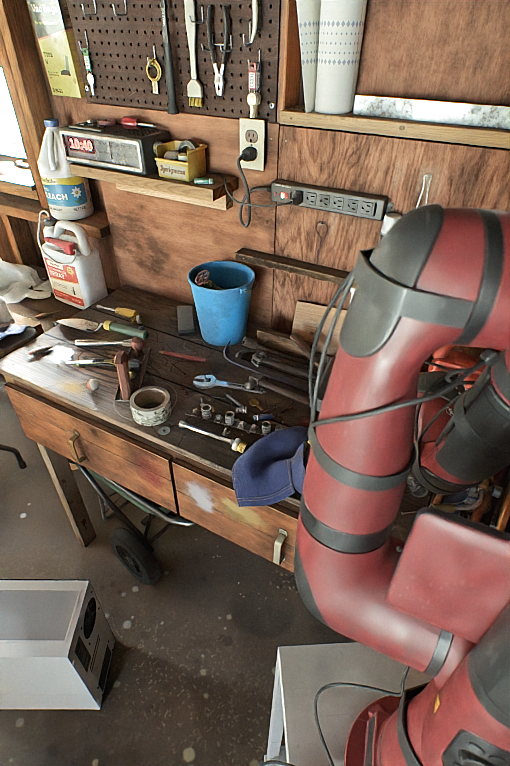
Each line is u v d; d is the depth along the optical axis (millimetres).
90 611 1372
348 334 378
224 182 1192
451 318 325
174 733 1415
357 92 1082
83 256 1518
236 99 1134
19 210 1706
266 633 1646
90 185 1651
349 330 376
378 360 356
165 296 1642
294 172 1162
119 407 1179
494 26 904
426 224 321
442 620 443
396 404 367
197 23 1080
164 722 1437
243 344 1330
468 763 449
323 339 1339
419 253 319
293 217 1232
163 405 1114
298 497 963
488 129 924
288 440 1043
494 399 461
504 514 799
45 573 1815
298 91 1135
